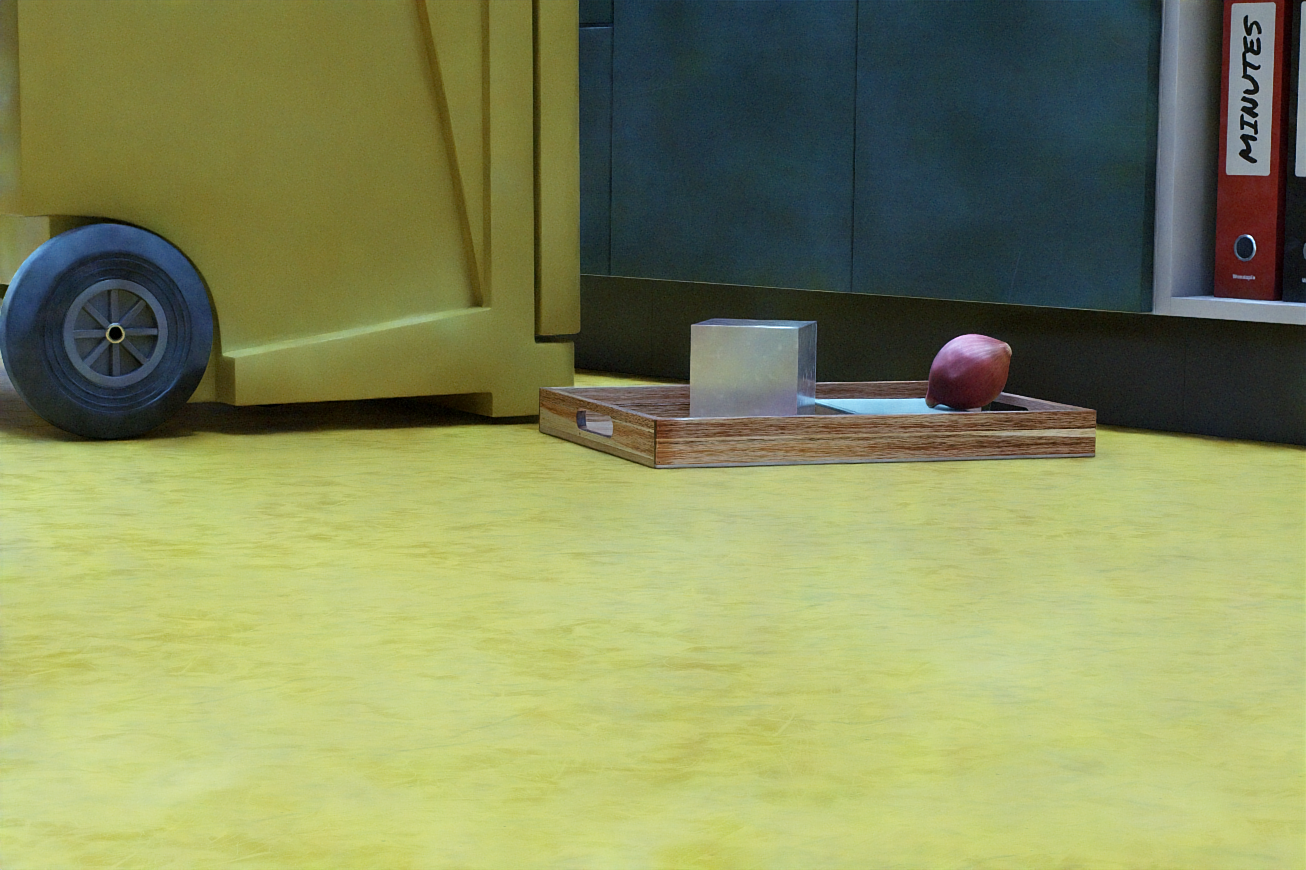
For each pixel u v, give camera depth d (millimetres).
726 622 1779
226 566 1976
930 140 3107
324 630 1731
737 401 2791
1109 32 2921
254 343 2845
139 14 2758
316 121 2854
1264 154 2865
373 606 1820
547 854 1203
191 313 2769
